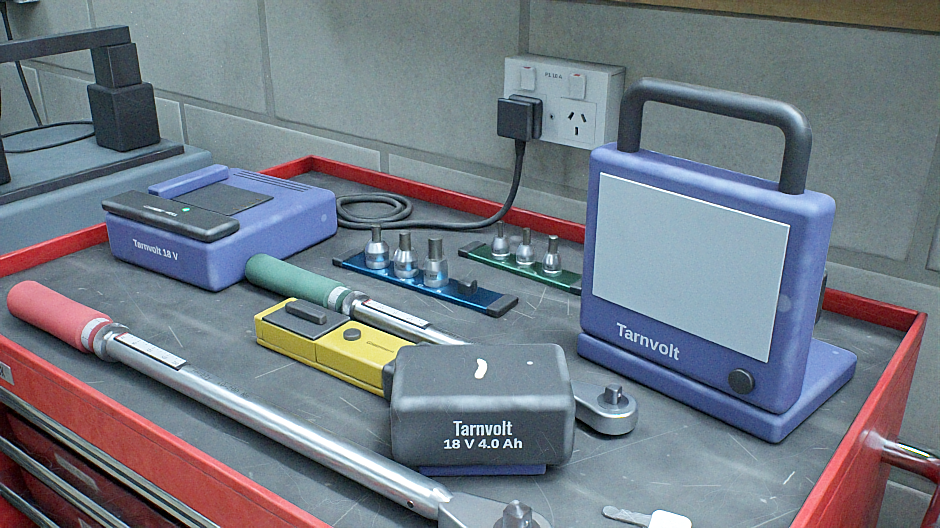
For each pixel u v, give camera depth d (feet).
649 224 1.939
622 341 2.107
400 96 3.332
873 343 2.303
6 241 3.051
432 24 3.126
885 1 2.166
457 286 2.520
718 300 1.868
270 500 1.703
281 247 2.739
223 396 1.927
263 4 3.629
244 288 2.600
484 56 3.035
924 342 2.451
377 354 2.081
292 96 3.702
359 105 3.480
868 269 2.480
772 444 1.899
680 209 1.869
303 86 3.640
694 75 2.599
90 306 2.492
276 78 3.725
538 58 2.840
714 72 2.559
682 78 2.625
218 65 3.936
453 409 1.696
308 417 1.991
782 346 1.798
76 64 4.650
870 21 2.202
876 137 2.348
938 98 2.227
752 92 2.511
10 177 3.277
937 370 2.455
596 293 2.112
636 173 1.931
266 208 2.749
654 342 2.036
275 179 3.000
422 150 3.357
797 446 1.893
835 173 2.445
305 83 3.627
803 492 1.754
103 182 3.306
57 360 2.220
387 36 3.272
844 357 2.096
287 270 2.499
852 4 2.214
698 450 1.880
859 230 2.457
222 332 2.354
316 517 1.685
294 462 1.840
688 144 2.683
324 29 3.458
